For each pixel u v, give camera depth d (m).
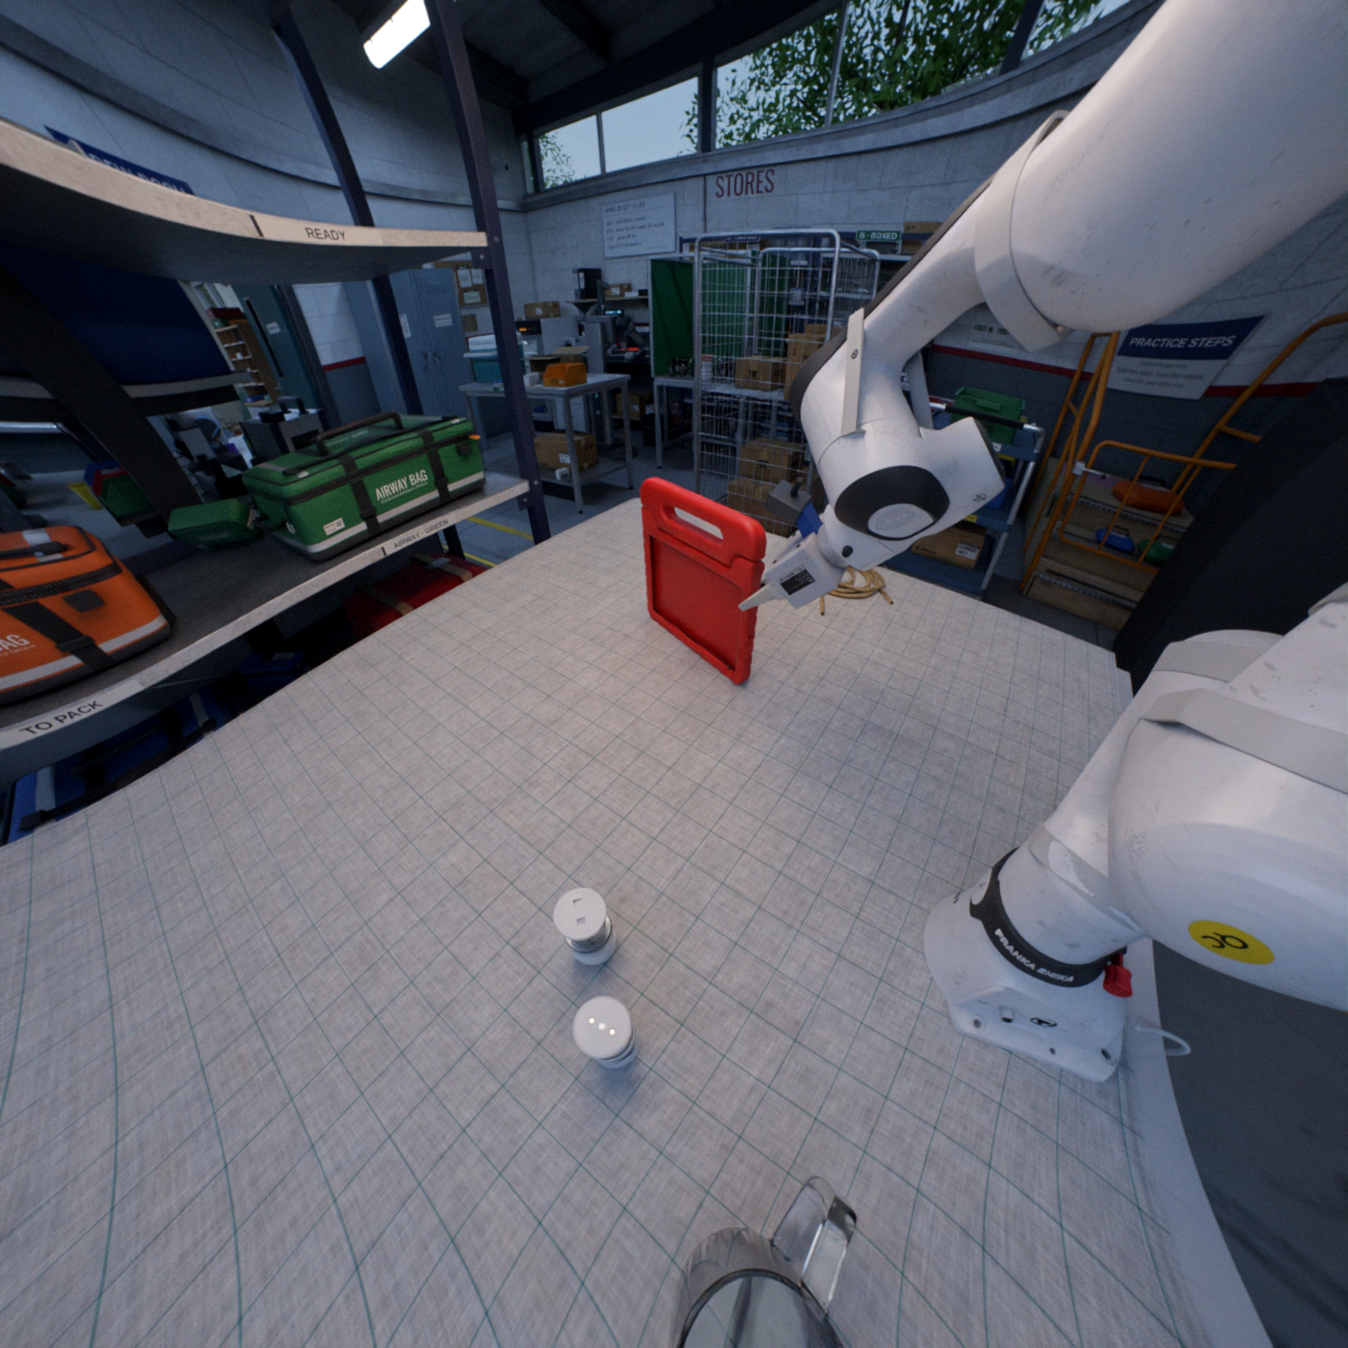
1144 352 2.458
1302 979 0.142
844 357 0.350
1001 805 0.576
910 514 0.367
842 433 0.354
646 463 4.235
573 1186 0.309
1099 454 2.937
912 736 0.672
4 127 0.443
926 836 0.550
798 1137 0.333
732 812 0.586
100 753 0.721
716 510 0.617
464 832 0.564
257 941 0.444
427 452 0.990
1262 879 0.141
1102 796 0.289
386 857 0.534
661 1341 0.255
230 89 2.565
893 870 0.519
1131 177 0.155
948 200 2.574
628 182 3.537
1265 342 2.225
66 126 2.284
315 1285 0.274
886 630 0.870
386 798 0.600
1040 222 0.182
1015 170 0.196
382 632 0.891
